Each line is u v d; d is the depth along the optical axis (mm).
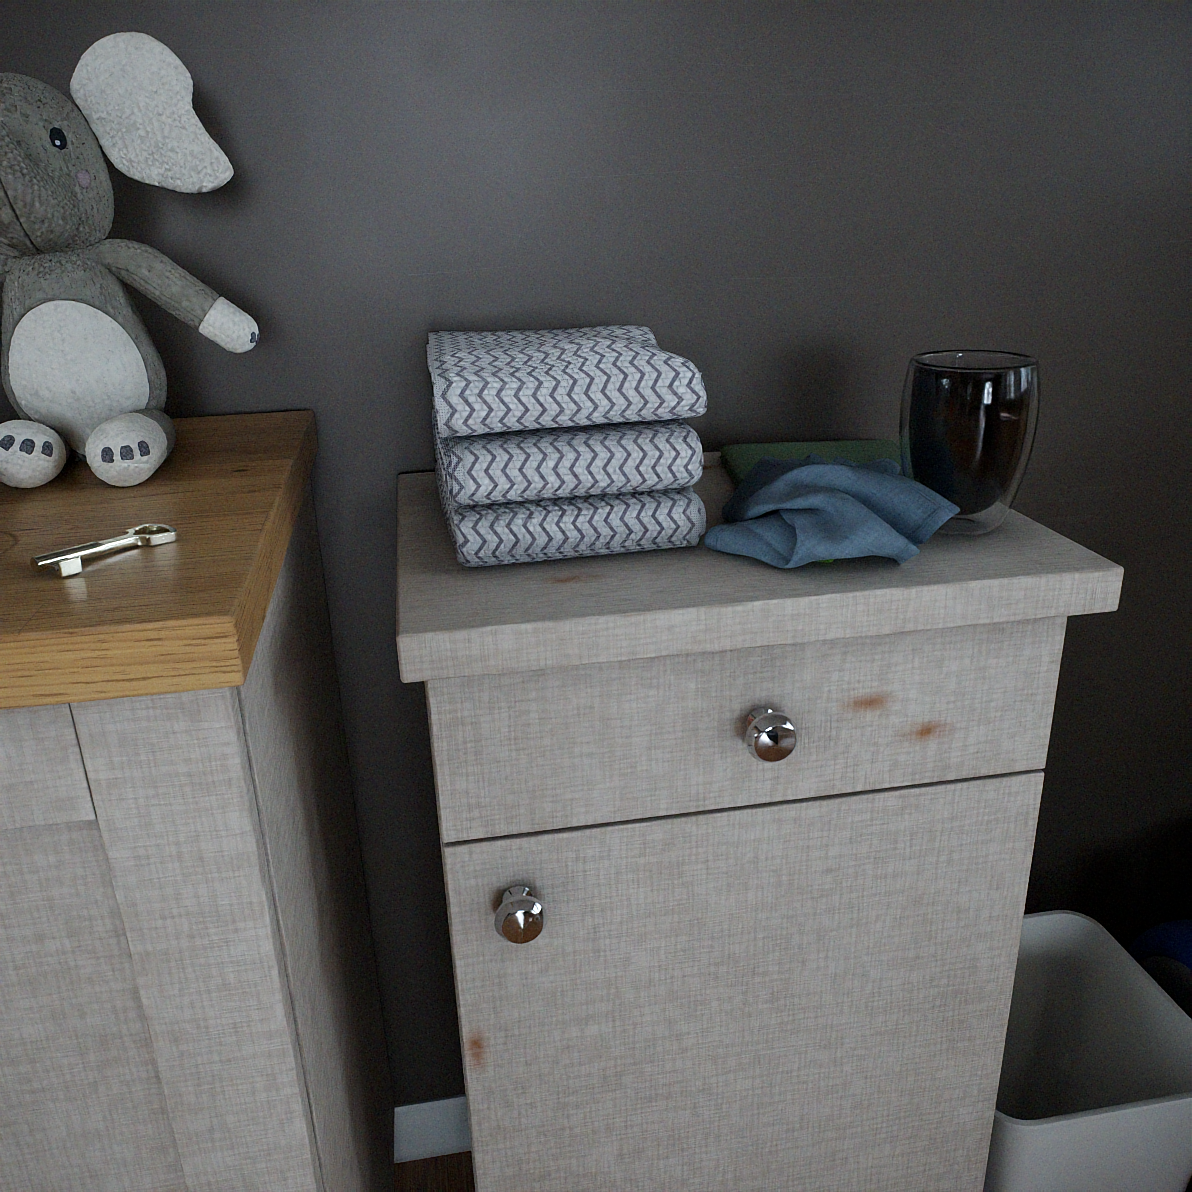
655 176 874
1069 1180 920
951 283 951
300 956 613
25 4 756
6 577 508
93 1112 571
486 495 647
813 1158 830
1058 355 995
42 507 621
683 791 685
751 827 705
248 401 882
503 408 628
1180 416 1041
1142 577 1102
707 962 740
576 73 836
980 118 903
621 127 856
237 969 545
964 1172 868
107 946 536
